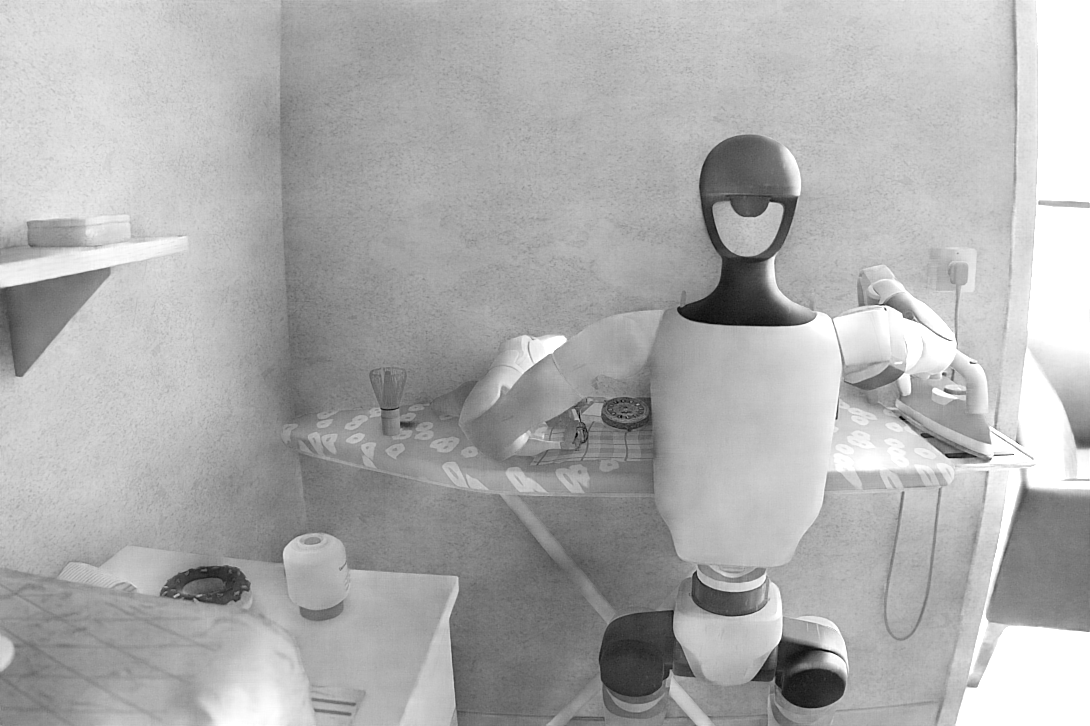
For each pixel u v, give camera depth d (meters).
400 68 1.348
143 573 0.785
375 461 1.079
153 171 0.951
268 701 0.442
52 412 0.742
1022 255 1.342
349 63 1.349
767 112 1.334
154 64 0.931
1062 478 1.415
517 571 1.501
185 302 1.049
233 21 1.152
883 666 1.511
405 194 1.386
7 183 0.663
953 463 1.044
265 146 1.313
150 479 0.941
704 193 0.781
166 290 0.995
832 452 1.060
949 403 1.138
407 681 0.632
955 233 1.353
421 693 0.641
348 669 0.644
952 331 1.384
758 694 1.532
